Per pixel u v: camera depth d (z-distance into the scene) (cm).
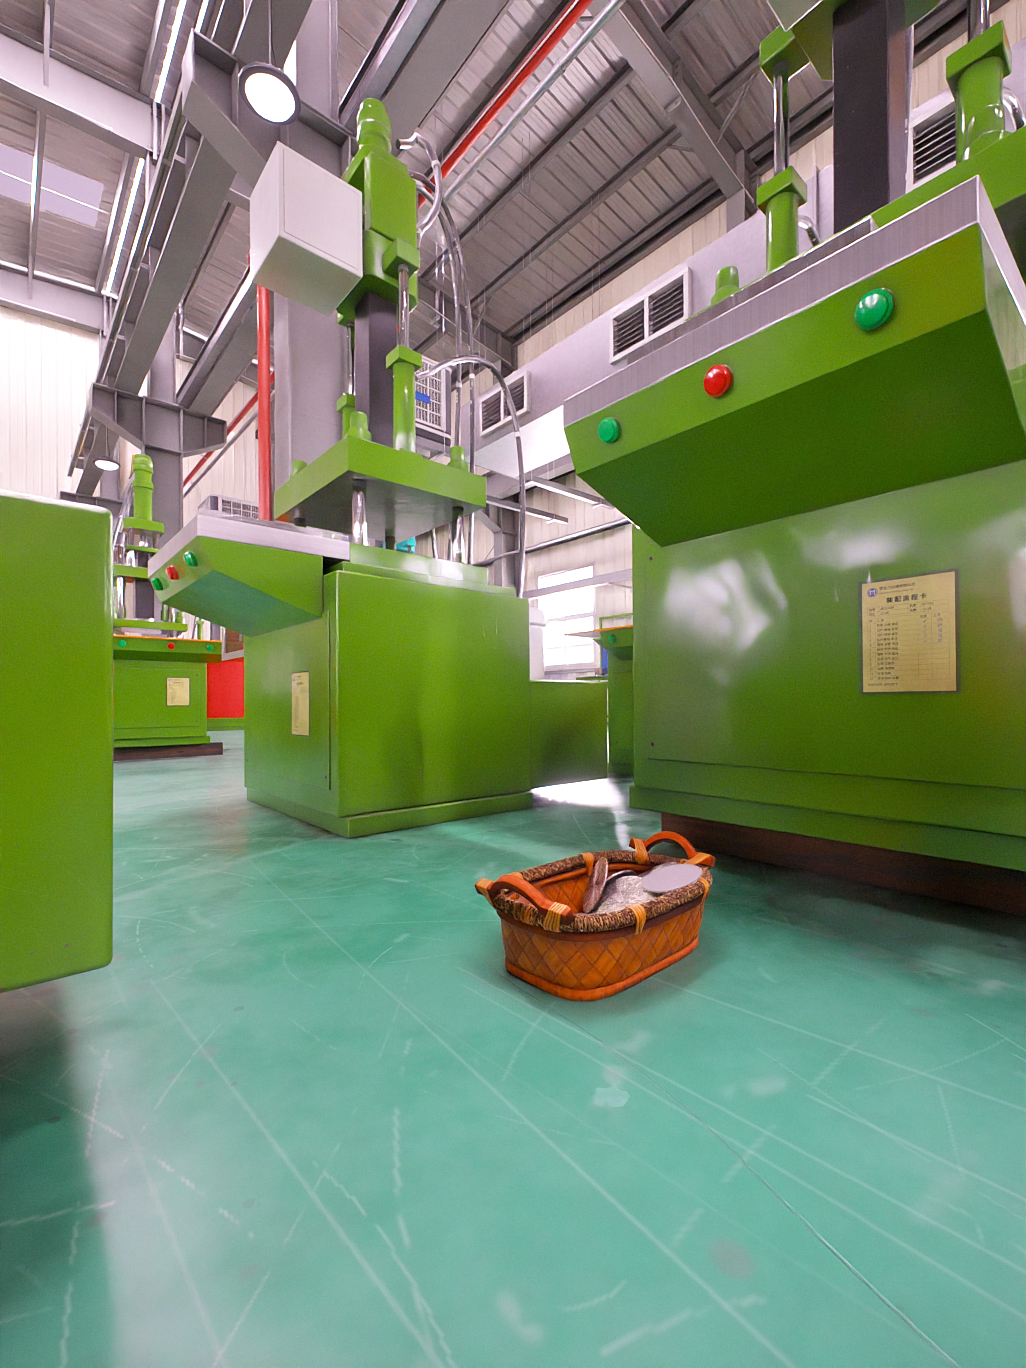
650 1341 38.3
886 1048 70.0
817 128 758.0
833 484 113.9
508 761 225.3
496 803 217.3
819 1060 67.8
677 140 814.5
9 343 1089.3
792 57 164.6
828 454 106.8
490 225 968.1
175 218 492.8
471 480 229.1
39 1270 43.5
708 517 133.8
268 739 224.8
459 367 285.2
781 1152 54.1
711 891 127.7
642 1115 58.9
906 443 100.3
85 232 1031.2
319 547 187.8
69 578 54.7
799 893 126.1
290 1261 43.9
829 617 120.4
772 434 105.5
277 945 100.9
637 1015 77.6
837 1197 49.2
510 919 86.6
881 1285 41.9
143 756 447.2
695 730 143.5
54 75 730.3
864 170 145.4
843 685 118.4
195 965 93.5
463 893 127.4
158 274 556.3
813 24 154.1
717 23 683.9
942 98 274.6
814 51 160.4
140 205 983.6
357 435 202.8
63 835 54.2
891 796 112.6
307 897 125.7
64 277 1137.7
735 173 802.8
